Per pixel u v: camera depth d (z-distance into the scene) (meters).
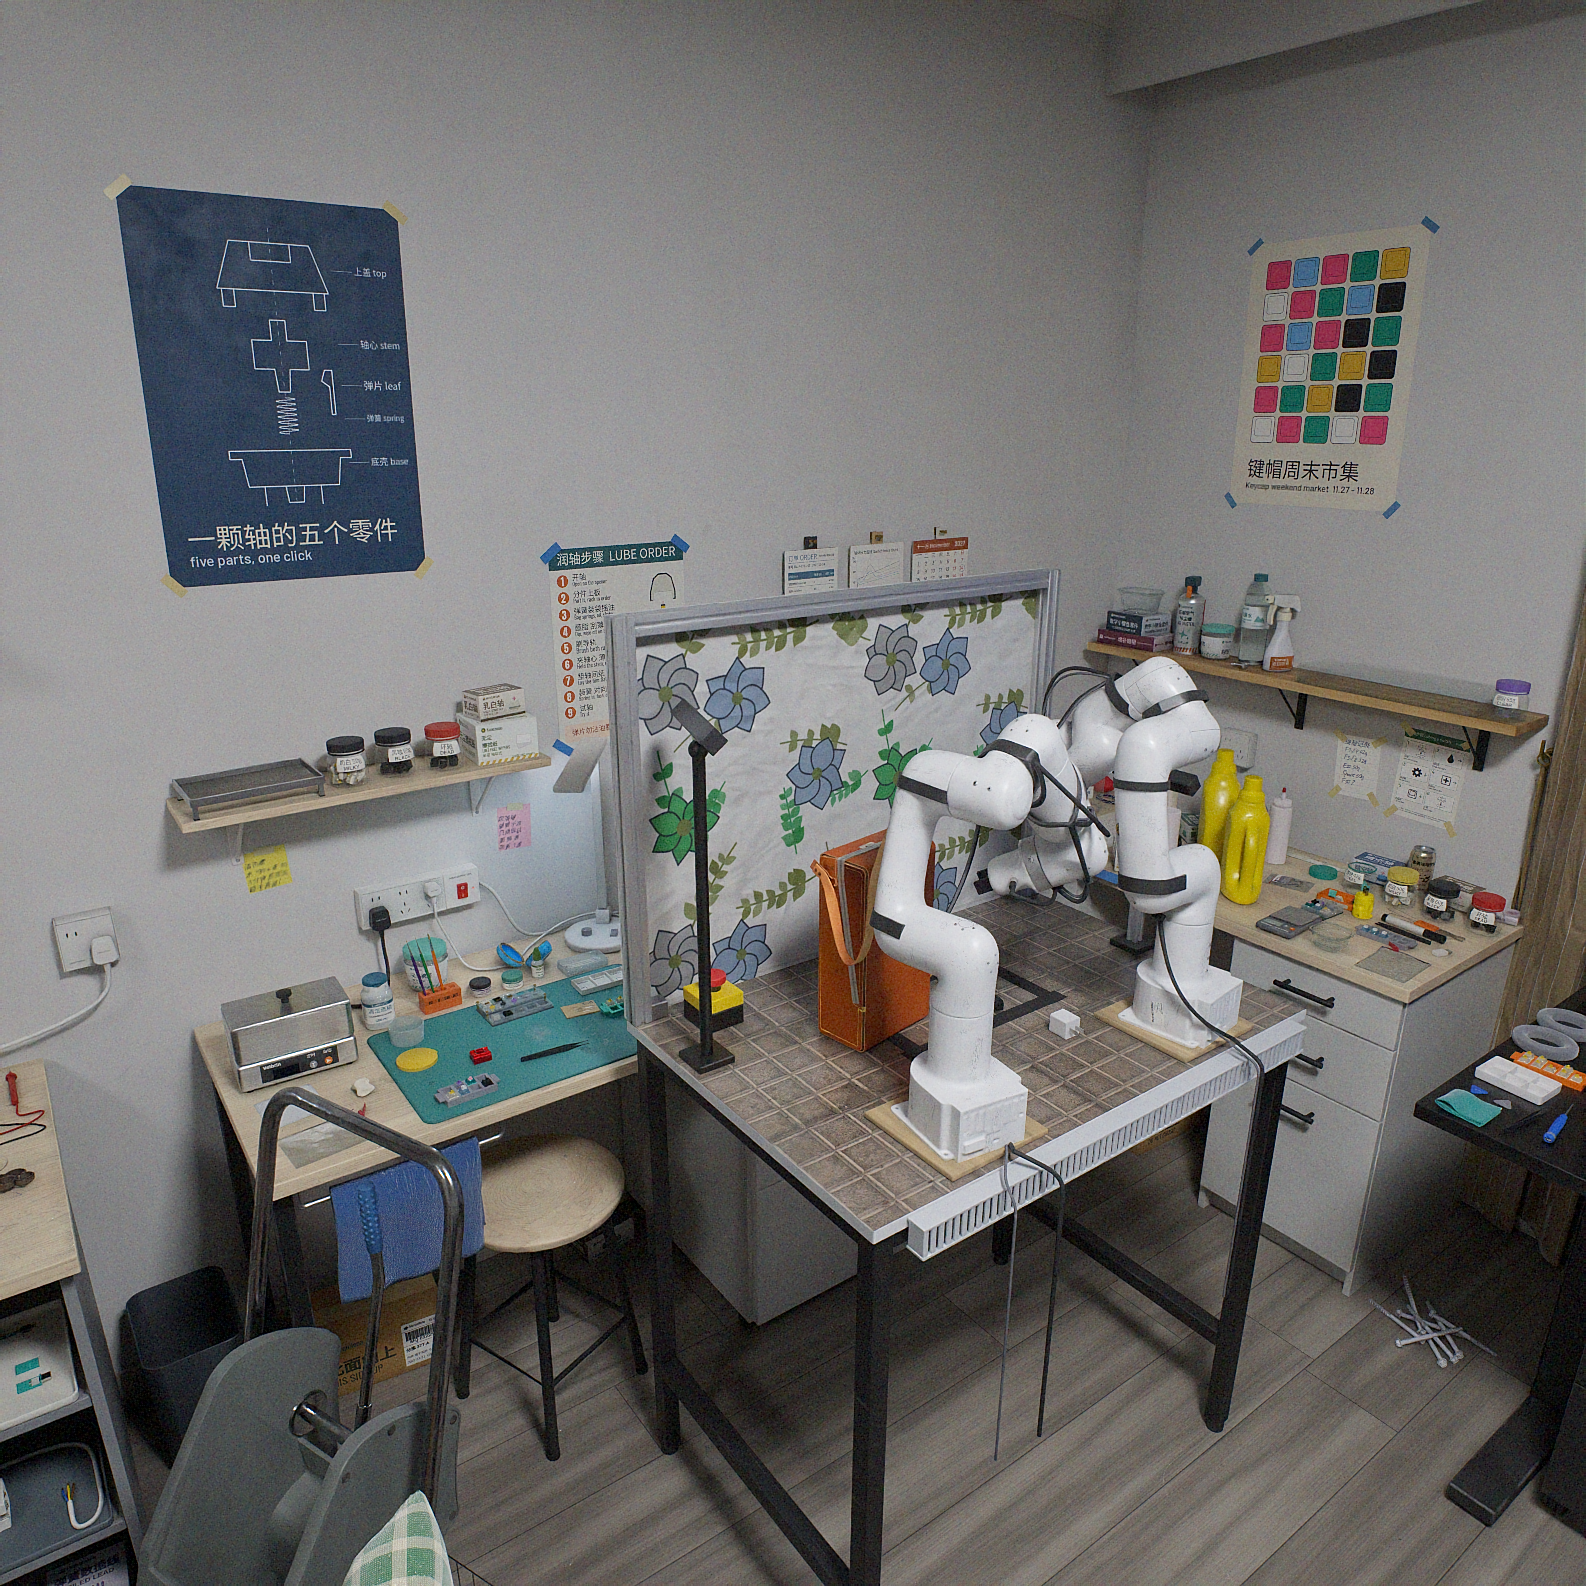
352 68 1.778
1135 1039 1.706
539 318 2.057
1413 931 2.356
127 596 1.787
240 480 1.839
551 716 2.275
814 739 1.843
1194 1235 2.569
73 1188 1.964
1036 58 2.557
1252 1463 1.995
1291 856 2.776
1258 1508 1.909
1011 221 2.636
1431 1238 2.547
